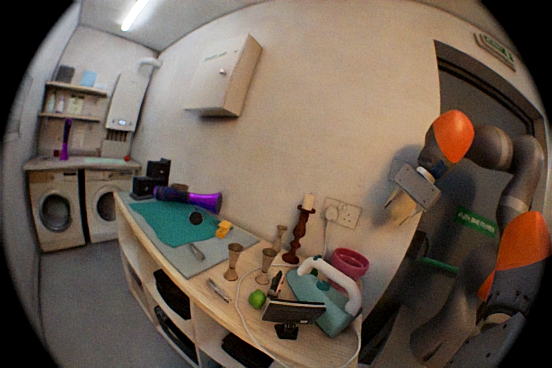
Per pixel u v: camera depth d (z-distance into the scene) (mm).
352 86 558
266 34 706
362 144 569
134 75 1118
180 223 653
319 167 648
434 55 351
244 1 692
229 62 640
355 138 578
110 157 1345
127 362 342
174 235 549
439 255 561
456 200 517
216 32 892
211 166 904
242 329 287
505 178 320
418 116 454
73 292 453
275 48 690
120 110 1166
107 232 1201
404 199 510
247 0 681
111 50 787
